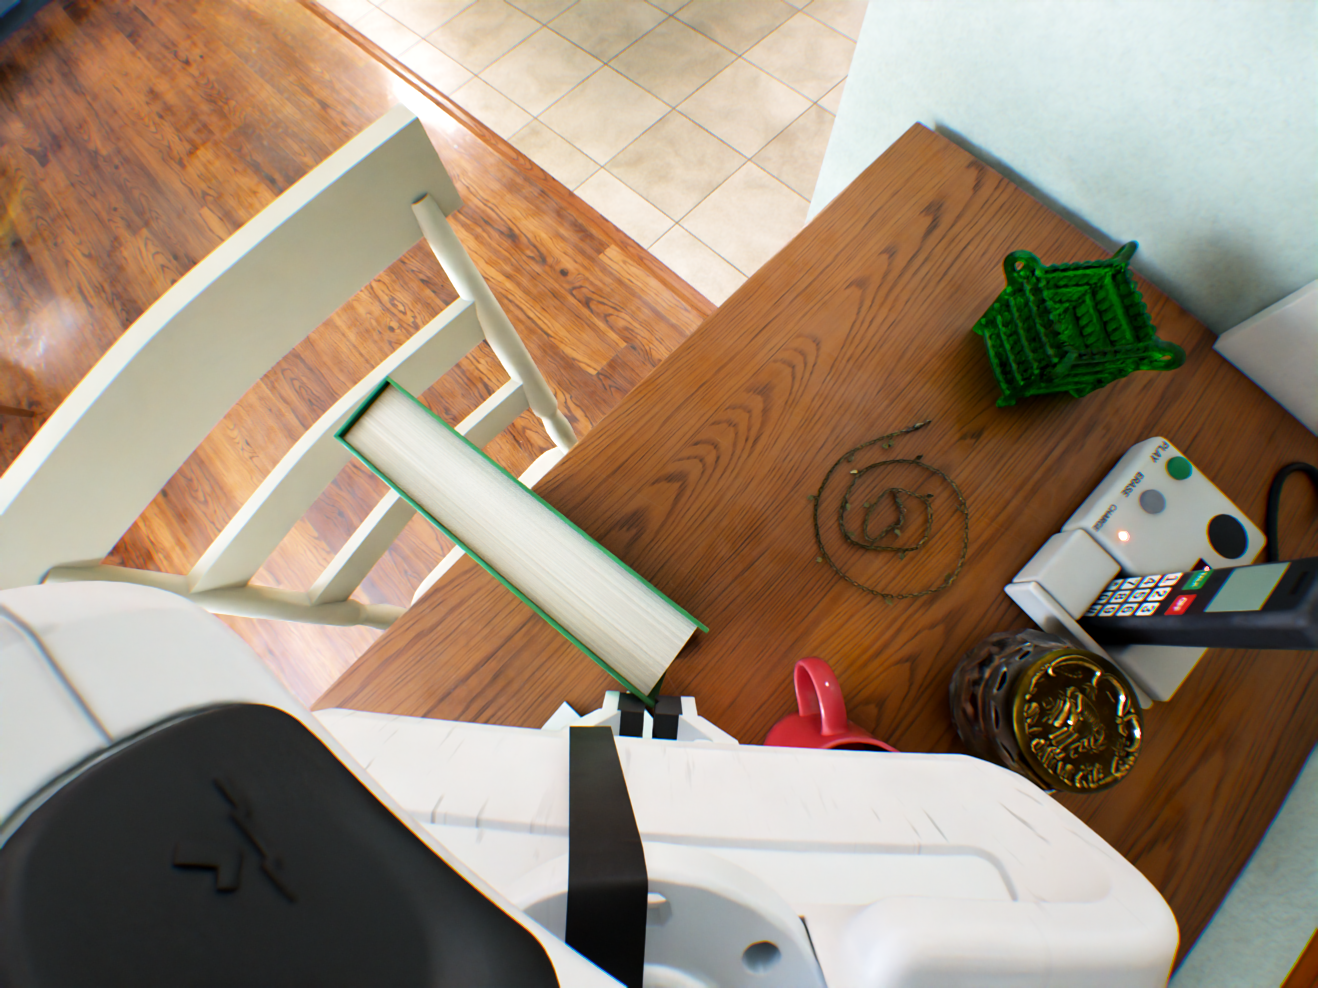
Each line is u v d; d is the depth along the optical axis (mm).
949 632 365
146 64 1700
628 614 183
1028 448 394
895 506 389
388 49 1606
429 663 380
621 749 126
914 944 65
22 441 1328
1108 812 329
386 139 324
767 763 125
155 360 308
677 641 180
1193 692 343
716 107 1457
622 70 1515
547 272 1347
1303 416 380
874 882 91
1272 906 281
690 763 123
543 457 739
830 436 406
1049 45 372
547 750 123
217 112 1593
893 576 377
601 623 183
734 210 1363
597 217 1377
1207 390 397
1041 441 395
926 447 399
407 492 199
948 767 127
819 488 394
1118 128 378
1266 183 327
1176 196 380
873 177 464
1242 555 330
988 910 70
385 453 203
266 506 428
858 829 102
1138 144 375
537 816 100
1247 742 332
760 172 1390
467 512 195
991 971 64
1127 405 398
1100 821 328
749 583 382
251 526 426
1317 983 217
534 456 1224
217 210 1480
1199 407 394
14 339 1422
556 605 185
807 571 381
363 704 375
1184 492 344
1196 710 340
